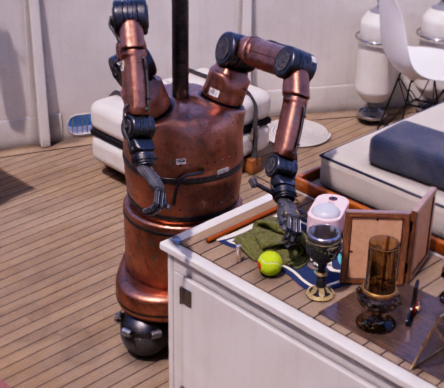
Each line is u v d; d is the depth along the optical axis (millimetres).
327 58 5045
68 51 4613
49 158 4613
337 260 2653
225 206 3055
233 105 2999
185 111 2931
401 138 2852
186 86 3010
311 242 2393
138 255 3130
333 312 2425
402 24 4264
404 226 2461
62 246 3882
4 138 4676
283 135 2647
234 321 2591
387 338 2330
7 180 4399
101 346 3291
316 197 2983
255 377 2601
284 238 2525
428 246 2648
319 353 2399
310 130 4924
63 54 4610
